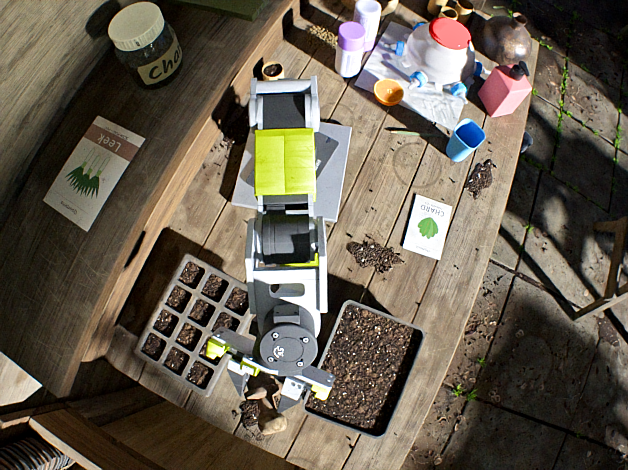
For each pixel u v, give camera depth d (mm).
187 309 751
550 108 1839
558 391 1512
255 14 462
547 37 1965
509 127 908
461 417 1497
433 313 805
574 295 1611
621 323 1578
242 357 504
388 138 892
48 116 415
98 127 431
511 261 1648
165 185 433
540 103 1843
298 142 436
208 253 829
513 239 1670
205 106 439
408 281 819
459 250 835
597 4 2065
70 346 376
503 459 1447
